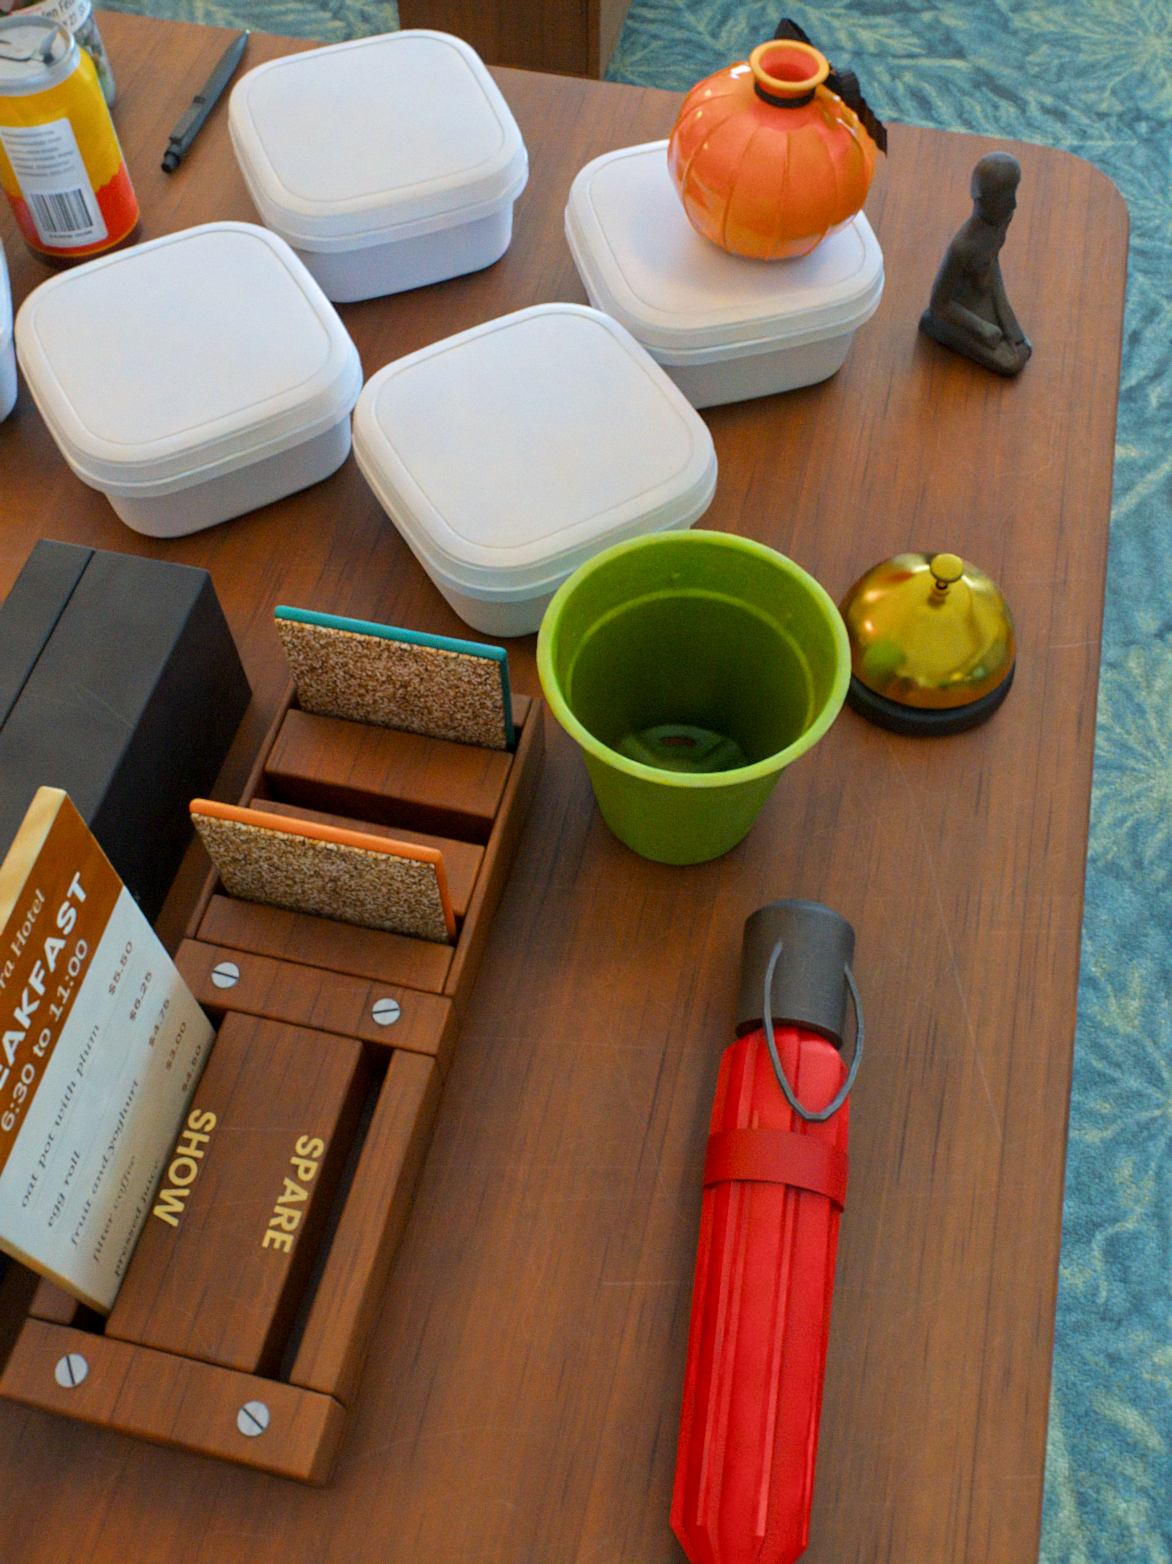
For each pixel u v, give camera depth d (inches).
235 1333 19.10
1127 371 79.80
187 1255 19.61
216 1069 20.94
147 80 35.70
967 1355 20.59
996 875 24.47
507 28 80.06
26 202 30.13
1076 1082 59.21
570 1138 22.20
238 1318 19.20
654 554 22.70
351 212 29.18
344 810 24.10
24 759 21.46
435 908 21.17
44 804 15.27
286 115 30.62
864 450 29.38
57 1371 18.83
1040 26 96.04
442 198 29.58
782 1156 20.01
